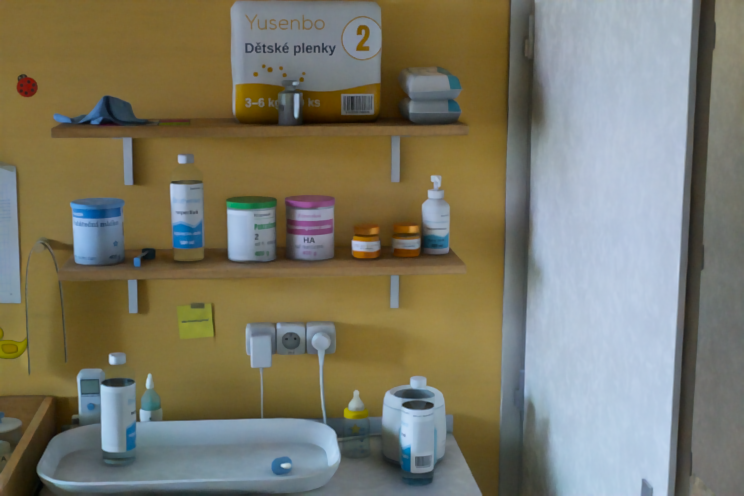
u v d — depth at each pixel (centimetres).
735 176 389.1
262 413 256.0
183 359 258.5
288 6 230.5
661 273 170.9
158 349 257.6
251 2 230.3
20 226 249.9
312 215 238.5
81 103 246.3
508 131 254.4
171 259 241.5
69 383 257.2
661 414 171.8
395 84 251.5
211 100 248.7
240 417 262.2
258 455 233.7
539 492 249.4
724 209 398.9
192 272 231.9
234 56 232.9
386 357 262.6
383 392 264.1
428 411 231.8
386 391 264.1
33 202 249.2
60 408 258.1
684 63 160.3
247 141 250.9
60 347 255.6
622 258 189.4
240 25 230.4
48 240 251.0
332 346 256.7
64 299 253.7
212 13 245.3
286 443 240.6
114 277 230.6
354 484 235.2
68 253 251.9
